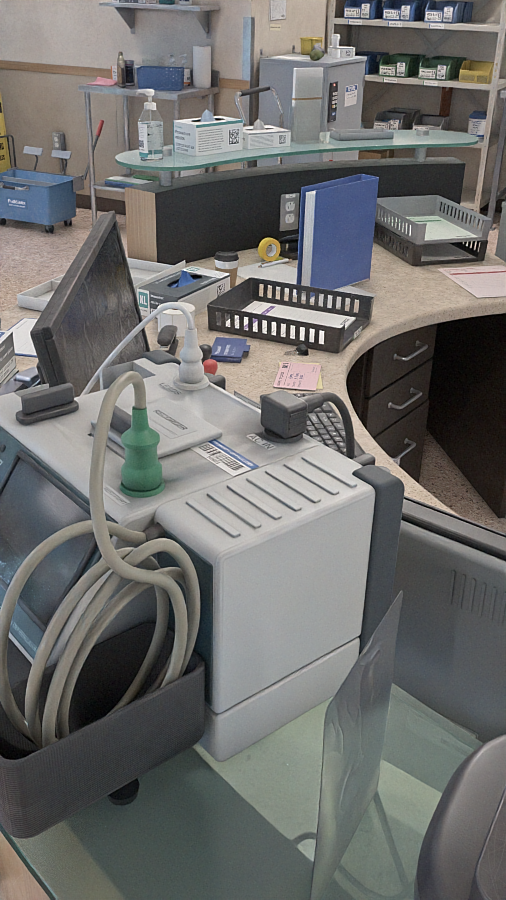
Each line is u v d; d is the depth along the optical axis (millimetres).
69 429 636
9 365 1567
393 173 2952
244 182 2711
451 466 3176
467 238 2710
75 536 496
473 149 6573
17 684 522
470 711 788
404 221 2707
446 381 3211
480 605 727
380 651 478
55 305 1023
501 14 5686
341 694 432
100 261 1275
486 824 370
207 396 691
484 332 2881
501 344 2770
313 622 586
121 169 6174
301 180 2827
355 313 2262
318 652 603
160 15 5578
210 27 5455
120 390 493
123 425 609
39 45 6075
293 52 5889
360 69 5735
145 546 469
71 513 559
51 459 597
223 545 512
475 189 6684
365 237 2474
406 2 6123
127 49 5780
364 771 494
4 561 587
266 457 606
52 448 610
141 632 571
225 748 577
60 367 980
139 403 539
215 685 549
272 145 2695
